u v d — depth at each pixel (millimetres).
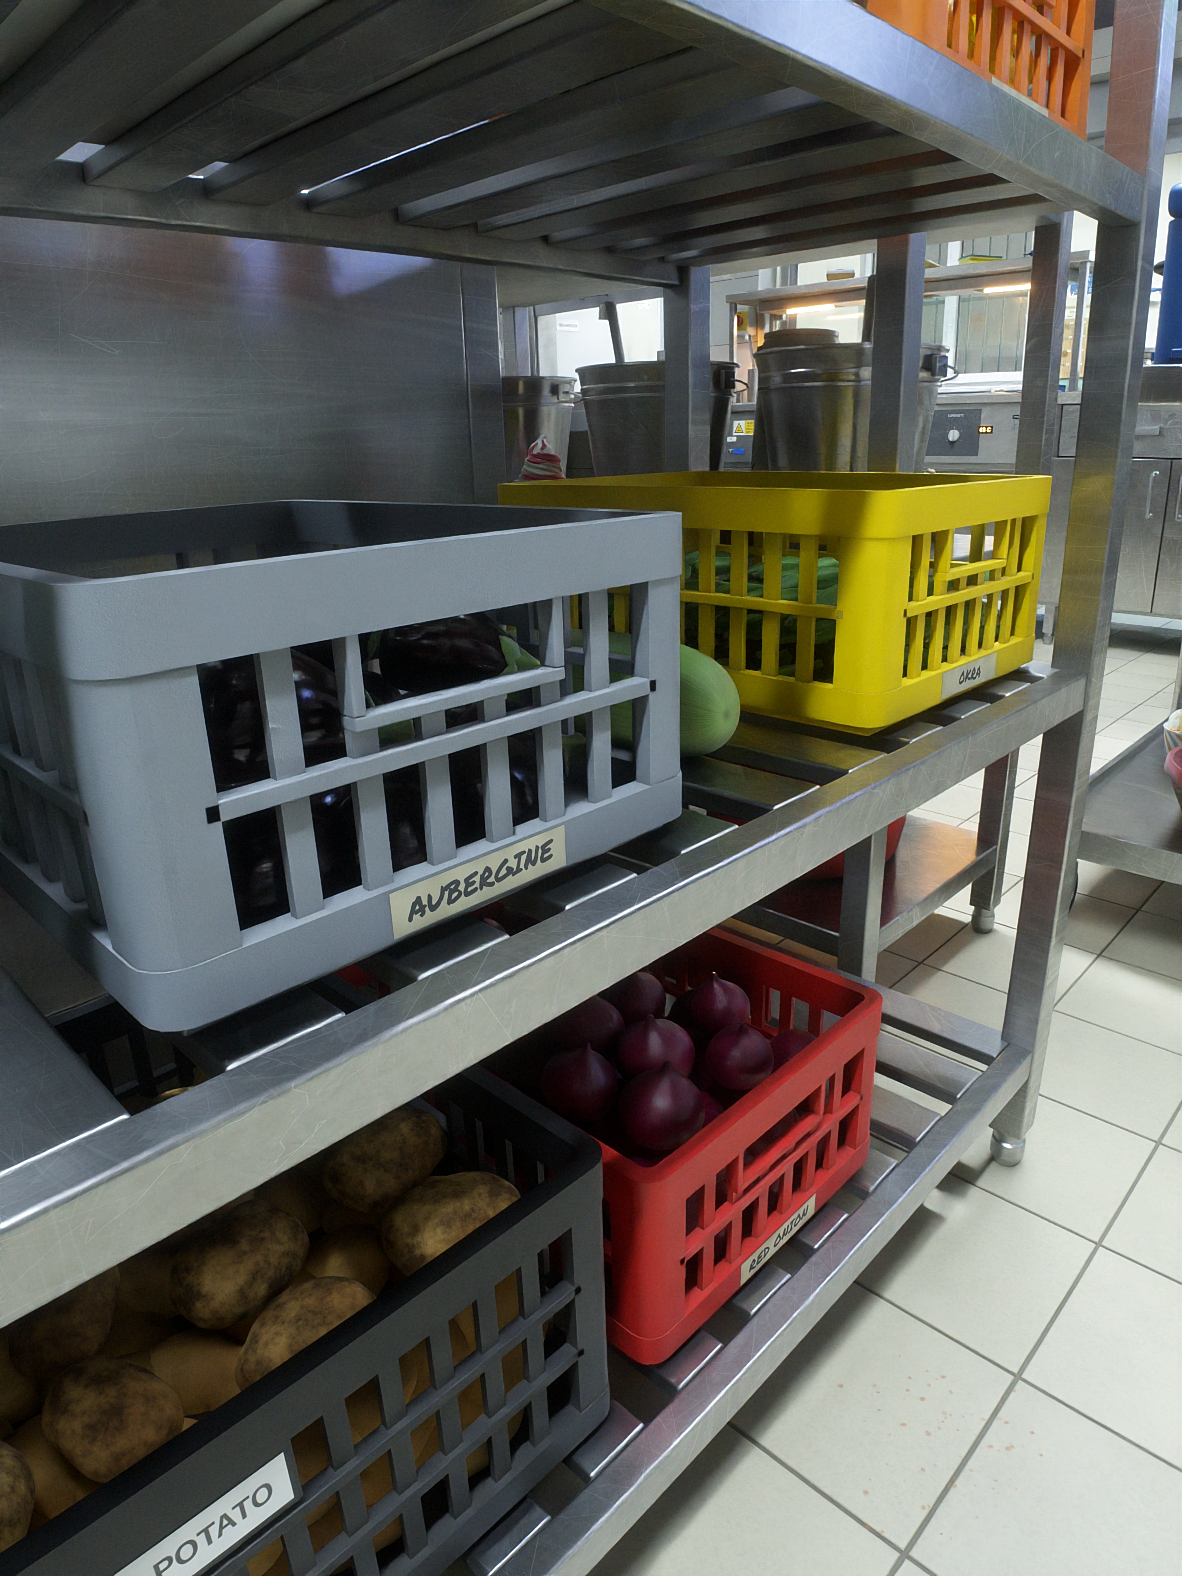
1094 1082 1189
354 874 422
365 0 393
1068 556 845
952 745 674
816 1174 792
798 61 411
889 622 660
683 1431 617
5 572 338
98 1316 497
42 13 401
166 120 528
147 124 544
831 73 427
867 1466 744
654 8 356
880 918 1281
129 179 616
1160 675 3143
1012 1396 795
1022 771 2290
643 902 458
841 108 530
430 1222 535
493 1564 540
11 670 385
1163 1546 669
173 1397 453
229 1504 406
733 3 372
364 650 586
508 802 444
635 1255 626
